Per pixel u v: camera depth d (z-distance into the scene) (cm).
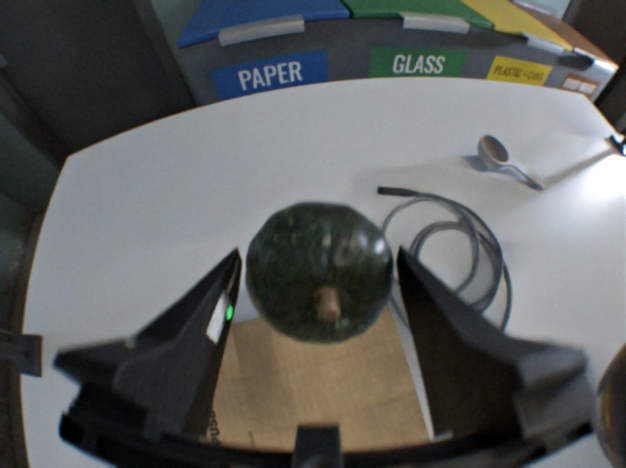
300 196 29.1
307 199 28.9
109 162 34.6
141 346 5.9
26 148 79.1
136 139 36.3
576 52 42.5
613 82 85.1
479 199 27.9
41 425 16.5
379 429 18.2
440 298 8.1
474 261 24.7
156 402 5.4
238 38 39.1
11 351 17.2
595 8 50.6
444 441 5.1
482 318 7.1
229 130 34.8
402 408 18.8
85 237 28.5
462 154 31.1
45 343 21.7
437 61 51.6
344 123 34.1
